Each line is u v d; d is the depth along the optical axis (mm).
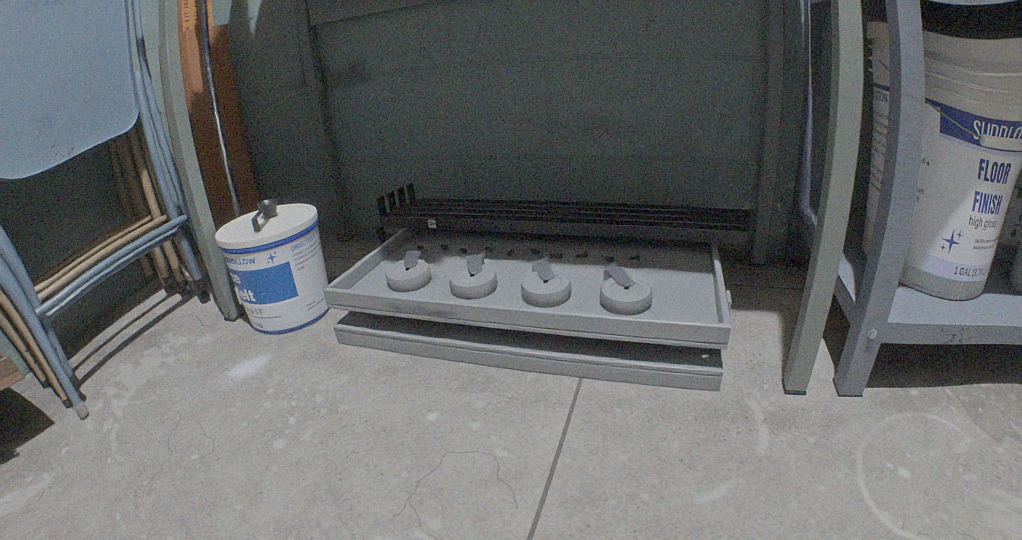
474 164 1055
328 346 763
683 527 424
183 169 719
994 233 447
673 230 794
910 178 418
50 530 367
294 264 770
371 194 1168
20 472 440
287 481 502
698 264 774
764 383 604
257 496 477
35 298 508
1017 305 460
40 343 497
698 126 883
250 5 1025
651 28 828
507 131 1000
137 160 800
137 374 690
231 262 739
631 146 939
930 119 452
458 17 918
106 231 823
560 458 525
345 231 1185
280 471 515
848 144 430
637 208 891
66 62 545
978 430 414
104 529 374
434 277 798
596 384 639
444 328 730
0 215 606
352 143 1119
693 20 799
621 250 846
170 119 681
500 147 1020
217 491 477
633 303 638
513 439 558
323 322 835
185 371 703
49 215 709
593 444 541
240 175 1172
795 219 865
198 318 872
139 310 917
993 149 391
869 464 442
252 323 812
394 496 485
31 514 385
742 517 423
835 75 416
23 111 493
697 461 500
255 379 685
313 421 598
